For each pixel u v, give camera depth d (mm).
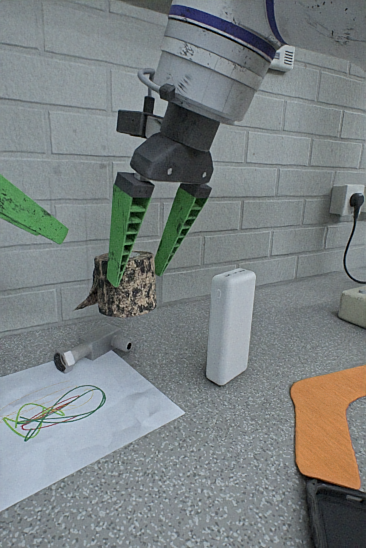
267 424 384
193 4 252
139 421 386
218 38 253
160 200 682
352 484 303
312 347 564
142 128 348
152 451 344
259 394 438
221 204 758
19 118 530
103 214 631
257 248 843
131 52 588
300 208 885
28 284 595
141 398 426
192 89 274
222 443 355
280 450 347
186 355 533
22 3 497
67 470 320
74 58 547
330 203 939
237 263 823
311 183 883
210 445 352
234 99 281
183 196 392
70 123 567
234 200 773
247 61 264
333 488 289
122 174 316
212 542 258
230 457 338
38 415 393
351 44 204
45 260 599
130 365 502
